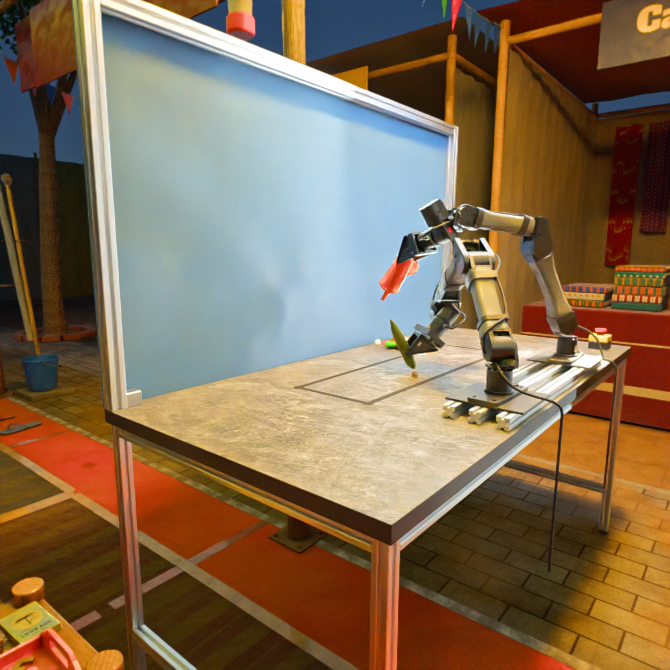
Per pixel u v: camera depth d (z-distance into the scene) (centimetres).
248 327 158.4
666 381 335.4
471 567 195.9
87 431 339.6
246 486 96.2
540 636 161.2
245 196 151.8
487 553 204.9
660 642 158.8
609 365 177.4
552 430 343.5
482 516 233.2
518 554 204.3
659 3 297.2
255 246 156.9
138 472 278.2
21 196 1154.9
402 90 497.7
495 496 252.0
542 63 451.3
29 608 108.9
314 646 156.9
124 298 126.3
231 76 143.2
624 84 495.7
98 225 115.4
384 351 195.6
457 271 139.7
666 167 516.2
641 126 526.0
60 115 661.9
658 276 341.5
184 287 139.1
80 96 112.9
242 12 196.1
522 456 300.3
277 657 152.7
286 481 86.6
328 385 147.1
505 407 115.2
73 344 643.2
